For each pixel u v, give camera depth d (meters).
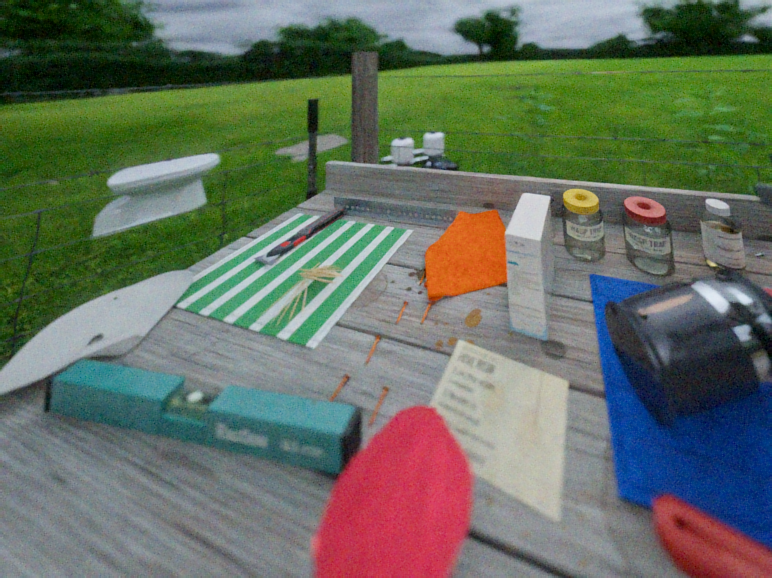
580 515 0.226
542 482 0.244
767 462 0.250
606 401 0.298
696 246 0.534
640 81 8.464
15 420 0.299
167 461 0.265
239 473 0.256
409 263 0.513
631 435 0.271
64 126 4.400
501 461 0.258
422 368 0.338
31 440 0.283
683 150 2.527
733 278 0.367
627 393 0.304
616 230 0.590
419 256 0.530
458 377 0.327
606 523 0.222
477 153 2.630
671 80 8.624
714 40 35.083
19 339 0.952
